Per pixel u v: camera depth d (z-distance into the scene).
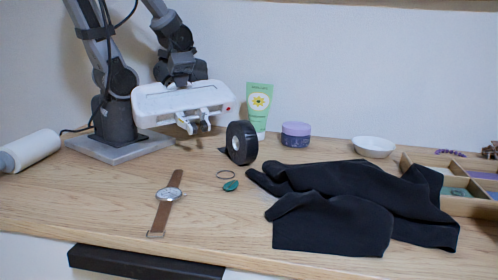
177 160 0.650
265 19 0.758
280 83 0.802
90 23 0.579
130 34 0.825
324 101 0.799
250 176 0.582
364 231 0.446
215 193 0.538
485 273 0.397
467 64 0.719
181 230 0.444
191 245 0.417
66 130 0.765
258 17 0.759
